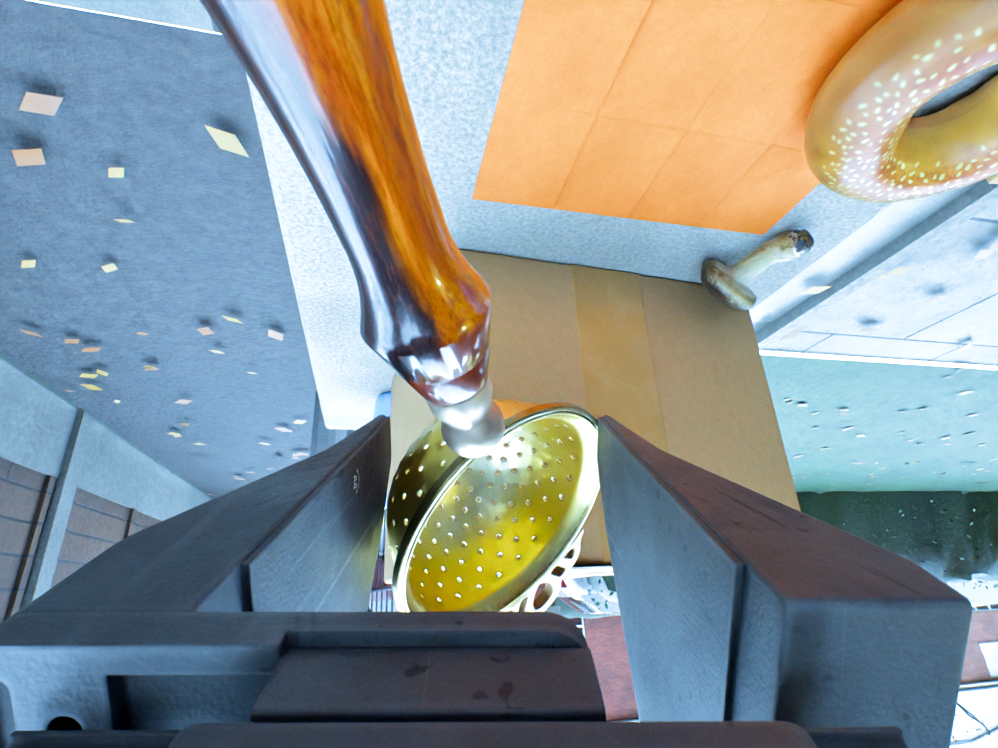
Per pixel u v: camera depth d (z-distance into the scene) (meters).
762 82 0.210
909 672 0.057
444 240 0.072
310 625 0.052
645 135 0.232
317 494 0.084
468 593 0.141
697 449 0.295
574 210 0.276
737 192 0.269
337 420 0.579
